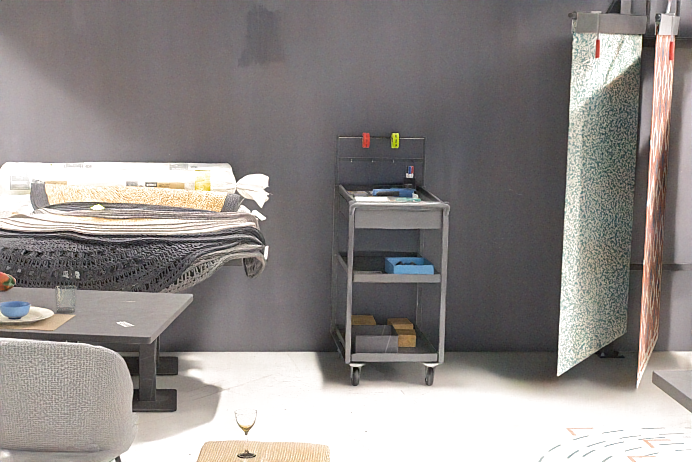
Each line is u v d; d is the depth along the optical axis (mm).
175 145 7858
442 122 8004
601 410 7011
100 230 6508
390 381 7476
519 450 6312
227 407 6893
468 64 7974
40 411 4599
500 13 7954
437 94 7979
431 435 6509
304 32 7849
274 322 8058
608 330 7776
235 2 7785
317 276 8049
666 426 6756
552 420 6809
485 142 8047
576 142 6993
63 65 7730
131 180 7466
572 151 6947
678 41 8061
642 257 8244
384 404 7020
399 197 7626
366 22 7879
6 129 7745
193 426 6556
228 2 7781
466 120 8018
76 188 7353
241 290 8012
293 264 8024
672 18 6932
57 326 5029
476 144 8043
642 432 6644
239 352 8044
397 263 7479
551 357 8116
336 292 8074
